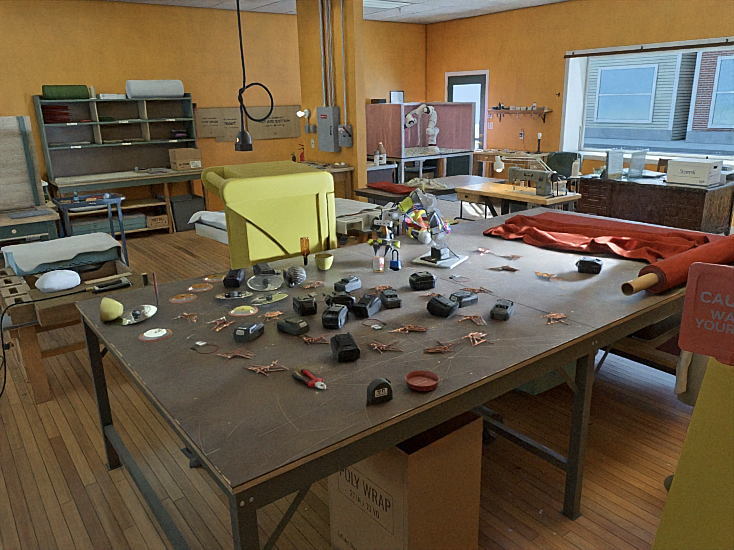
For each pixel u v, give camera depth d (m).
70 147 7.242
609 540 2.336
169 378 1.889
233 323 2.344
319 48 7.432
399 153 8.579
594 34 8.087
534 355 1.992
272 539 1.502
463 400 1.814
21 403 3.524
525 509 2.521
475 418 2.034
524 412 3.291
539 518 2.466
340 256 3.303
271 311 2.467
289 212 3.558
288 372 1.911
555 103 8.790
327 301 2.443
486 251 3.305
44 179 7.439
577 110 8.840
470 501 2.081
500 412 3.297
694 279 1.538
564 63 8.540
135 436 3.145
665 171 7.544
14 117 5.100
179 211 8.021
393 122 8.556
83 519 2.525
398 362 1.964
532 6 8.766
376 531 2.038
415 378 1.832
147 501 2.292
